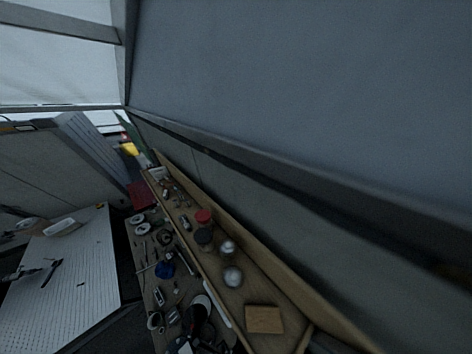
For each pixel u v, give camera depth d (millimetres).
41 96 953
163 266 995
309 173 187
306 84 154
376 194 141
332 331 306
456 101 94
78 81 799
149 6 289
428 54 93
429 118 106
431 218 119
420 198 131
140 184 2006
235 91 235
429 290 165
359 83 124
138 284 1510
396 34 98
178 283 959
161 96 512
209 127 366
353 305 310
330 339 316
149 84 541
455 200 118
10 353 774
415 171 126
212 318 809
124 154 4845
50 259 1190
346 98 135
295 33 138
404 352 251
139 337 1179
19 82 709
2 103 1015
